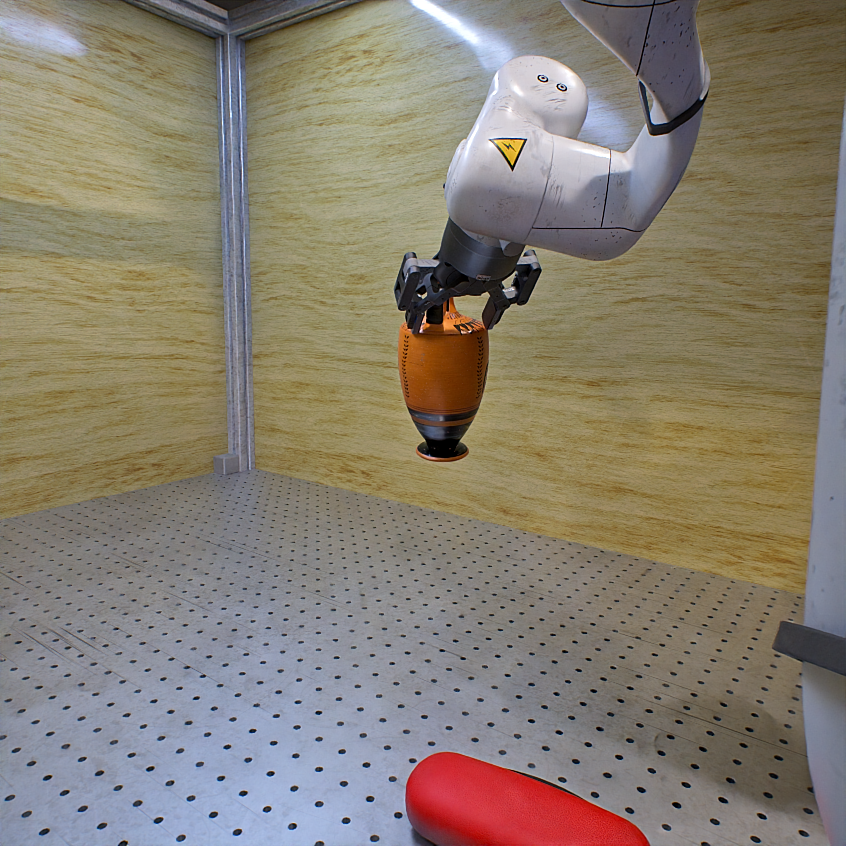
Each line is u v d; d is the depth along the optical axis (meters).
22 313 1.041
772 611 0.770
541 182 0.428
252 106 1.281
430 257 1.081
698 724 0.554
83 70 1.074
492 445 1.056
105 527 1.021
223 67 1.267
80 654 0.648
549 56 0.922
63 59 1.048
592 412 0.950
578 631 0.713
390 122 1.095
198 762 0.497
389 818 0.445
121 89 1.128
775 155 0.777
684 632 0.715
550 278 0.962
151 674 0.615
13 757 0.499
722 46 0.796
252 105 1.281
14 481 1.059
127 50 1.129
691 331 0.857
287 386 1.321
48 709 0.559
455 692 0.594
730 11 0.786
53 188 1.057
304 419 1.304
